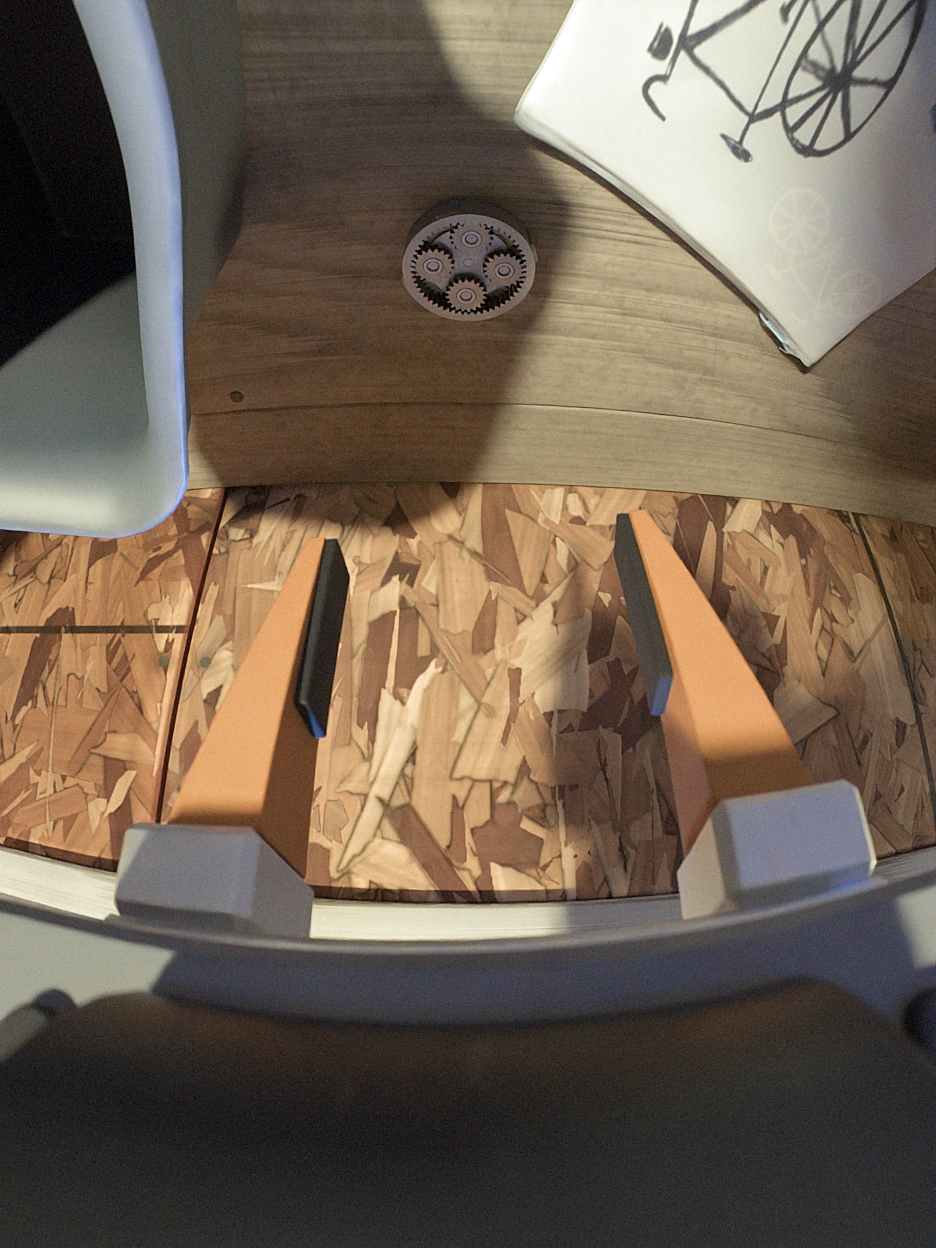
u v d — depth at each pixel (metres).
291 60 0.142
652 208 0.182
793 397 0.270
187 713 0.282
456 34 0.137
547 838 0.259
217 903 0.056
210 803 0.066
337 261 0.218
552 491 0.349
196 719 0.281
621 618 0.311
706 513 0.346
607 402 0.288
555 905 0.234
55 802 0.257
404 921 0.230
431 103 0.155
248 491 0.347
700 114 0.147
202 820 0.065
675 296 0.228
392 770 0.272
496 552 0.328
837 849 0.051
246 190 0.181
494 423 0.304
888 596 0.323
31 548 0.331
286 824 0.072
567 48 0.135
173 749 0.274
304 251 0.212
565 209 0.195
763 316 0.223
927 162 0.156
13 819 0.250
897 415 0.266
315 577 0.092
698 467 0.326
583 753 0.277
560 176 0.181
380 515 0.339
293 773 0.077
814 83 0.141
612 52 0.135
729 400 0.279
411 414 0.299
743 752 0.063
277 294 0.230
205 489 0.349
